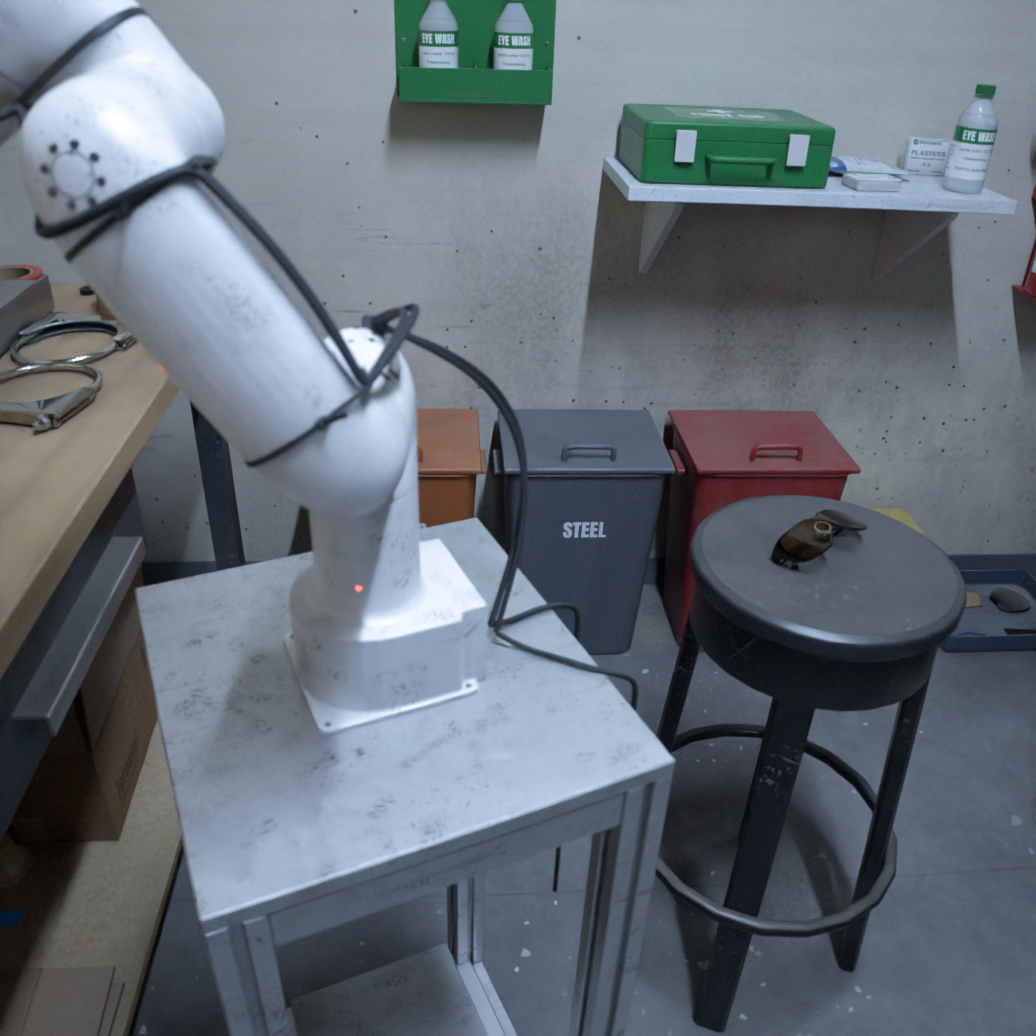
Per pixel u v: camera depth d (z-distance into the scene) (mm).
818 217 1913
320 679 691
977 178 1636
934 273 1991
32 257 1854
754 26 1714
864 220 1922
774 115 1672
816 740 1902
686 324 2021
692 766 1831
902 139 1838
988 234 1951
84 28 476
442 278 1935
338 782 643
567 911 1536
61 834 1395
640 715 1955
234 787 635
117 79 442
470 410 2053
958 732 1930
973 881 1601
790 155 1571
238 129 1755
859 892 1358
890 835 1354
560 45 1714
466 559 891
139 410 1073
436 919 1515
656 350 2048
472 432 1957
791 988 1422
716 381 2096
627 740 687
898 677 1057
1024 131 1840
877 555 1149
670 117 1583
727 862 1631
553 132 1796
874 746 1890
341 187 1825
